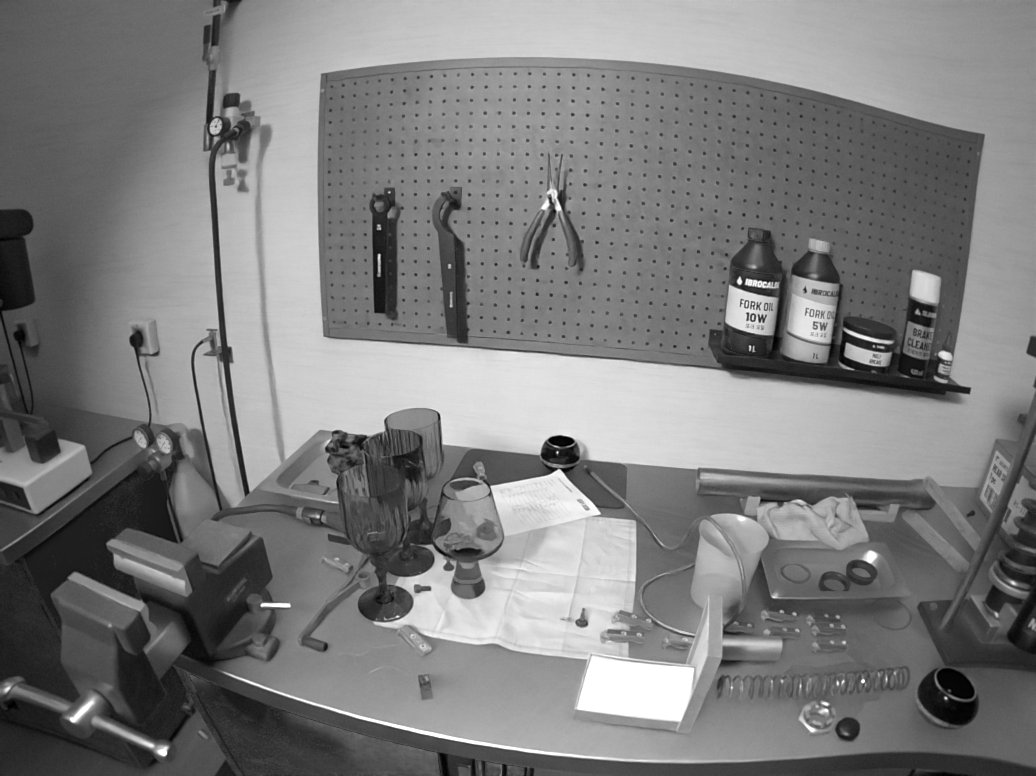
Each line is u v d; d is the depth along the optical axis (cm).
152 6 94.0
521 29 88.7
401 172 100.4
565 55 89.5
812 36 78.5
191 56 97.7
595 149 93.4
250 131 103.3
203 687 72.6
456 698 60.4
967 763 46.2
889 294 92.1
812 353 89.8
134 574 53.8
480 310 107.8
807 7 76.3
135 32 96.8
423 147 98.0
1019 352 90.5
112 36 97.9
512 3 86.7
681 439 112.6
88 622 42.5
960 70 74.3
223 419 130.8
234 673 59.4
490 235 102.2
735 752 51.5
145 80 101.1
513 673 64.5
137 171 110.3
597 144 93.0
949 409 99.0
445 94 93.6
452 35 90.8
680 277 101.3
